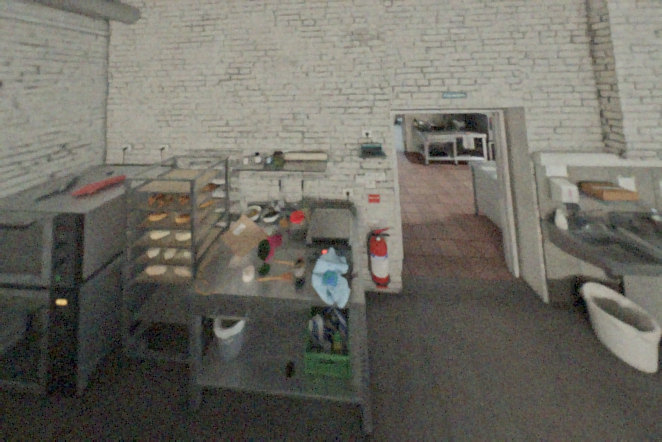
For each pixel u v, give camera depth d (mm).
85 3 1490
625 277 1365
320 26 1728
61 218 1078
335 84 1676
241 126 1734
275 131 1706
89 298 1106
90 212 1133
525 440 907
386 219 1581
